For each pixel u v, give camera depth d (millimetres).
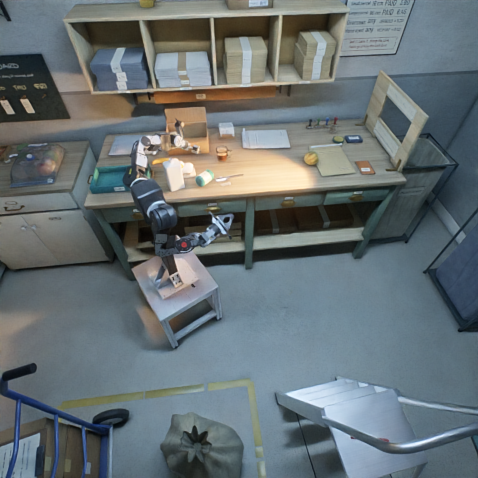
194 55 1863
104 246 2452
